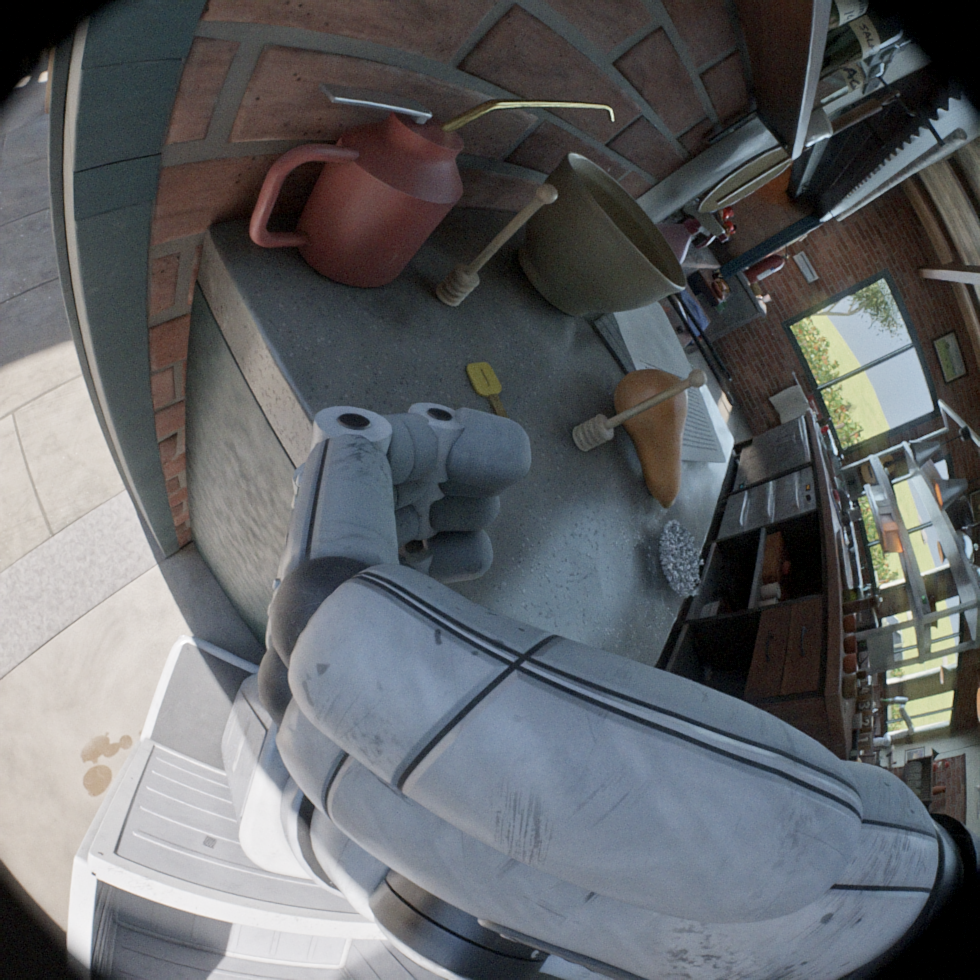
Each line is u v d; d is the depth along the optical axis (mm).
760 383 4152
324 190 171
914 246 2190
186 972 240
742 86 258
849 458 3763
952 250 1642
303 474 69
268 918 206
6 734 364
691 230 634
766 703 1126
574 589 260
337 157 144
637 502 341
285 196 199
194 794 403
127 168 100
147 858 192
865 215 2420
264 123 133
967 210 1121
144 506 463
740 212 2327
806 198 1939
